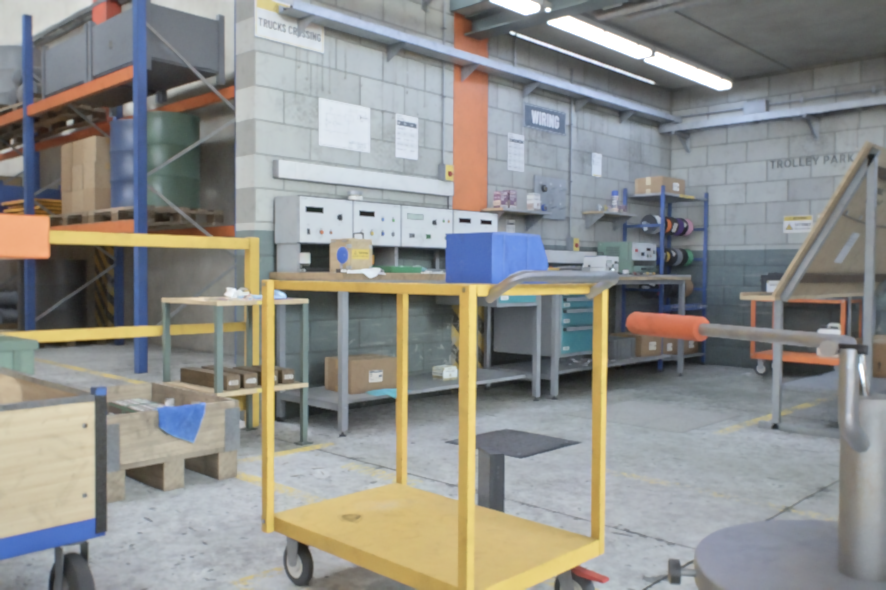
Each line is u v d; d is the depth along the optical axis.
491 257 1.903
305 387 4.155
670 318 0.915
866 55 6.909
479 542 2.074
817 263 4.726
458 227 5.560
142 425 3.162
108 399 3.846
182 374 4.146
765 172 7.559
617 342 6.678
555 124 6.771
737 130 7.741
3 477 1.789
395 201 5.467
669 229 7.638
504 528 2.189
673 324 0.906
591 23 5.808
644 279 6.450
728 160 7.808
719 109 7.863
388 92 5.395
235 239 4.493
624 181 7.605
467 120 5.976
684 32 6.277
